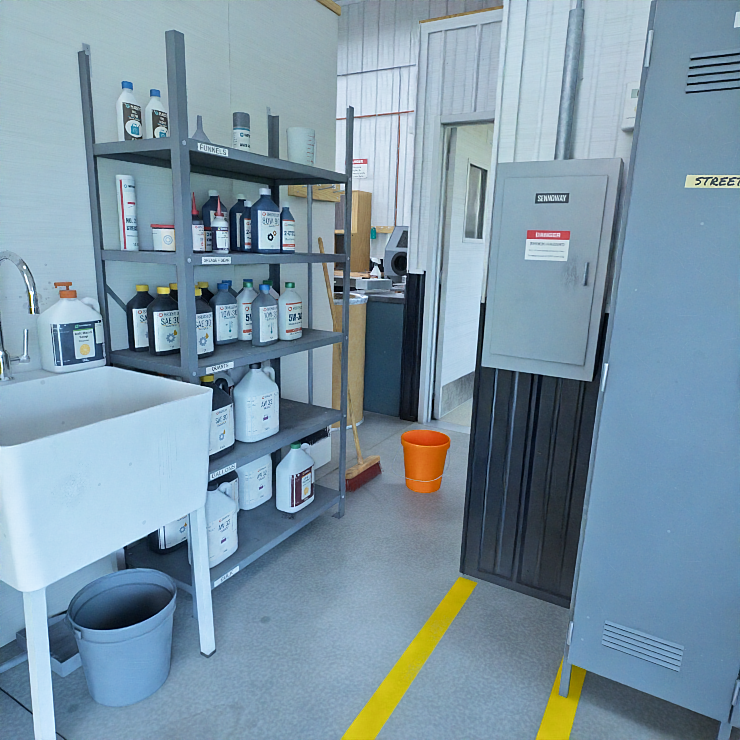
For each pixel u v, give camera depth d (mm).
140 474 1342
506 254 1764
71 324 1623
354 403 3836
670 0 1149
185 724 1461
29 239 1600
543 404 1913
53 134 1616
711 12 1119
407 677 1644
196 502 1533
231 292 2208
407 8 6630
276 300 2090
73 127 1663
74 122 1663
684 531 1325
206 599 1649
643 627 1417
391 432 3788
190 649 1728
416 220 3729
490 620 1909
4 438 1498
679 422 1287
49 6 1556
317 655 1721
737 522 1264
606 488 1399
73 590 1888
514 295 1775
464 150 3769
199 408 1470
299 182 2387
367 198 7225
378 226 7301
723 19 1111
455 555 2304
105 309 1803
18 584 1157
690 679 1381
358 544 2363
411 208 3716
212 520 1918
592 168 1598
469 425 3991
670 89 1177
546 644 1802
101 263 1768
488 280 1814
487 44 3312
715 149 1157
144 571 1684
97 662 1455
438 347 3975
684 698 1397
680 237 1218
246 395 2021
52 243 1658
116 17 1730
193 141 1548
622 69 1610
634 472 1358
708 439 1263
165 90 1920
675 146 1191
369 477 2949
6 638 1710
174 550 2043
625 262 1282
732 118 1133
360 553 2295
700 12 1128
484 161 4113
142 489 1357
